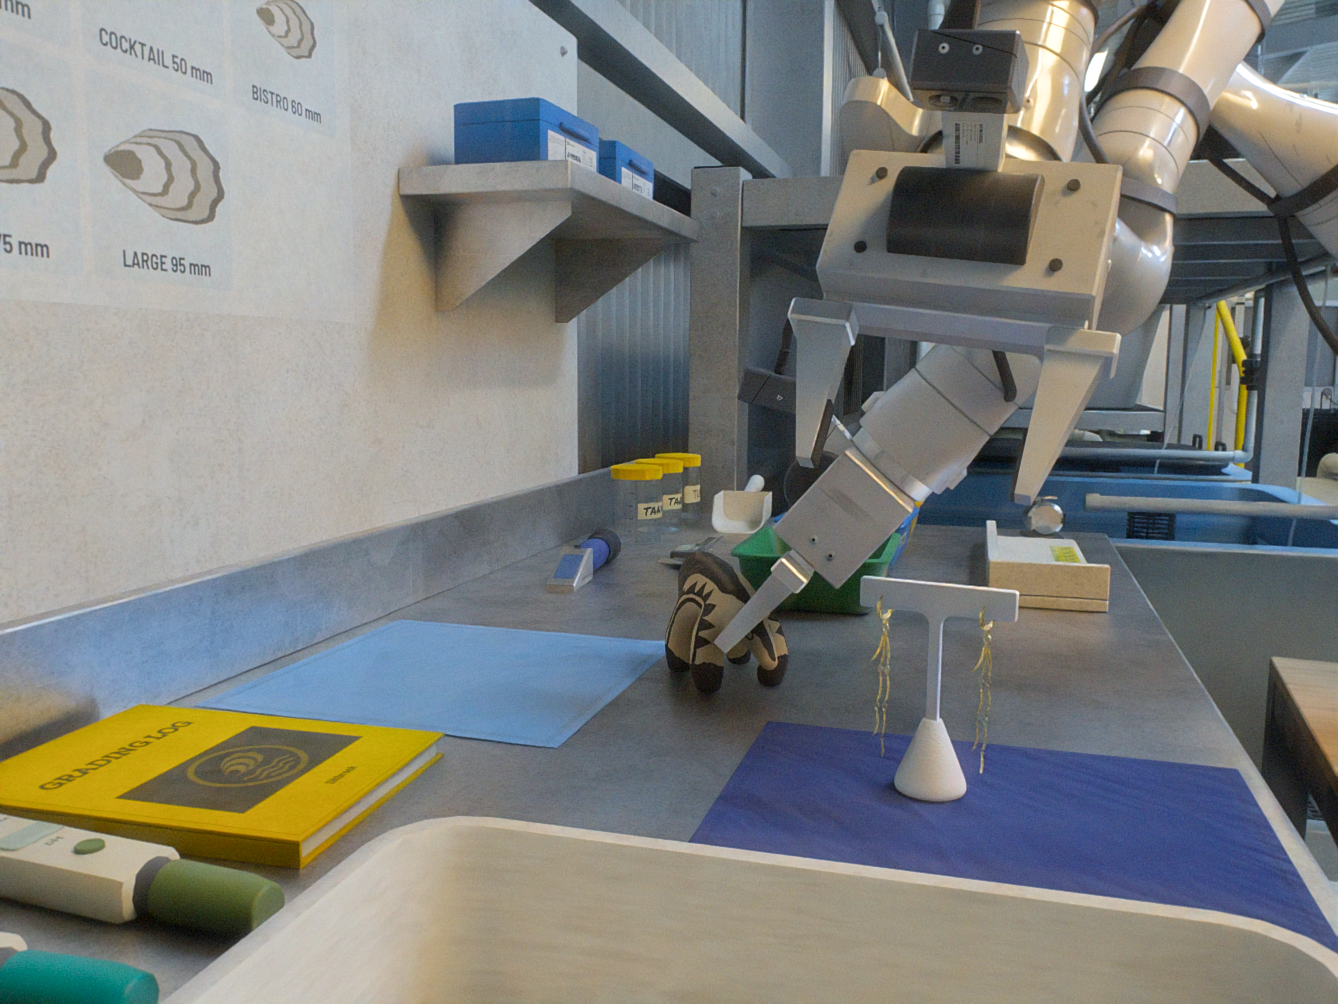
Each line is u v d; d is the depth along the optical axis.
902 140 0.550
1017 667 0.841
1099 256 0.481
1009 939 0.332
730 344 1.858
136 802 0.536
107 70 0.794
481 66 1.355
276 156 0.982
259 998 0.296
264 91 0.962
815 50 3.373
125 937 0.437
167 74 0.851
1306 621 1.808
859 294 0.530
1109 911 0.325
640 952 0.363
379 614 0.983
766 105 3.434
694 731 0.689
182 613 0.743
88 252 0.785
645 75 2.304
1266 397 2.754
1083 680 0.808
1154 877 0.495
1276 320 2.729
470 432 1.368
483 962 0.377
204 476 0.910
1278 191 0.881
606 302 2.309
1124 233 0.679
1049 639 0.929
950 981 0.336
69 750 0.606
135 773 0.573
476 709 0.725
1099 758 0.645
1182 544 1.803
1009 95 0.441
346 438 1.107
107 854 0.461
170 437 0.871
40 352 0.750
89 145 0.782
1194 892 0.481
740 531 1.503
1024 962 0.331
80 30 0.770
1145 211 0.713
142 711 0.675
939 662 0.582
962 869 0.500
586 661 0.845
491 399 1.421
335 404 1.086
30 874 0.456
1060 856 0.515
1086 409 4.979
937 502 2.929
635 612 1.017
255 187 0.956
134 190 0.824
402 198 1.191
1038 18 0.536
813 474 0.738
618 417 2.421
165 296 0.859
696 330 1.872
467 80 1.322
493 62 1.386
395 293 1.185
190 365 0.889
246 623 0.807
